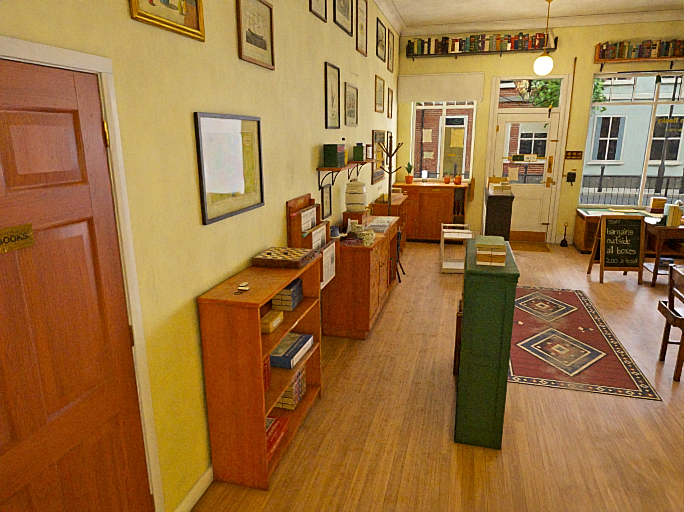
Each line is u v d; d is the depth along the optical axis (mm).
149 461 2002
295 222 3393
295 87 3393
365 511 2315
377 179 6609
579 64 7220
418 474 2566
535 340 4218
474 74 7532
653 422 3020
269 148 3018
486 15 6939
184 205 2146
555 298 5296
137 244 1853
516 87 7628
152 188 1920
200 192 2261
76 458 1625
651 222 5737
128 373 1851
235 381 2328
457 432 2807
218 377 2349
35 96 1384
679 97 7092
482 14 6880
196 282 2283
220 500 2389
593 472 2576
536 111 7540
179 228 2119
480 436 2775
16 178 1348
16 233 1348
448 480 2521
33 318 1434
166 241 2032
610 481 2508
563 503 2360
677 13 6712
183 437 2255
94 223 1634
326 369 3722
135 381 1895
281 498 2401
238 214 2661
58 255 1501
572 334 4341
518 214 8008
